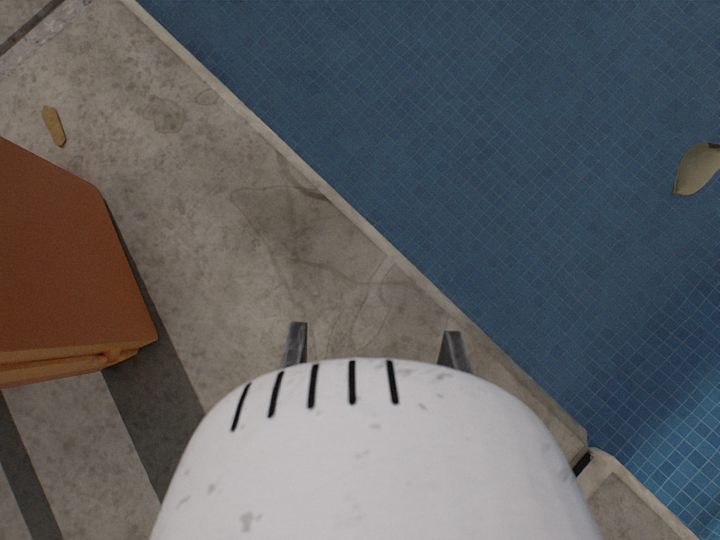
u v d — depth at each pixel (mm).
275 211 290
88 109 297
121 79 300
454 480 58
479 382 80
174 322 280
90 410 273
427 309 282
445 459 61
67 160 293
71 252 223
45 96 298
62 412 273
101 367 262
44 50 302
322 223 289
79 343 197
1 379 179
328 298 283
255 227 288
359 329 281
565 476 70
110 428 272
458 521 54
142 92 299
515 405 78
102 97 298
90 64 301
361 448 61
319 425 65
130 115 297
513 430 71
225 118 297
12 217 191
